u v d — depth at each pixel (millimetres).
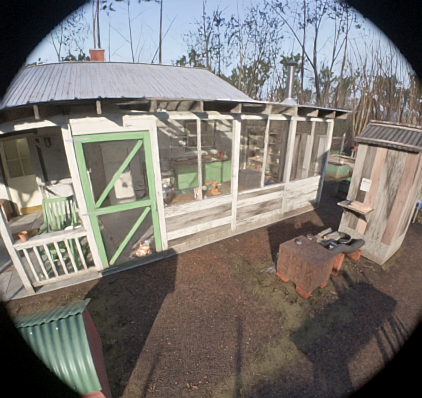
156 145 2783
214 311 2493
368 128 3263
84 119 2268
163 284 2900
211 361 1920
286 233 4209
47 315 1511
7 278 2715
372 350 1886
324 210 5255
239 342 2113
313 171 4810
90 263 3249
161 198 3081
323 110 4200
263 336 2174
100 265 2935
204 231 3737
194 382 1726
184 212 3386
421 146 2436
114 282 2897
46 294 2576
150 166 2837
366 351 1890
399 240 3367
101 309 2447
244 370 1834
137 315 2403
